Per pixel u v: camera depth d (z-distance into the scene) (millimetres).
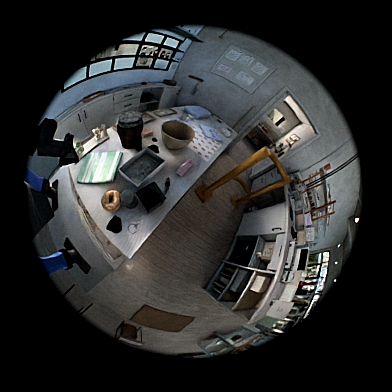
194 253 1099
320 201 1220
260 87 656
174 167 468
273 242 851
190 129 471
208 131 707
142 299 563
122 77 441
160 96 1211
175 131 496
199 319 587
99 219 249
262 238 988
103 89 393
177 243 1072
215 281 946
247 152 2814
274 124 2528
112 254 693
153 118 517
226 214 1518
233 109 1274
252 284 564
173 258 979
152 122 527
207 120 836
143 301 551
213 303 821
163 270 870
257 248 896
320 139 456
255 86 686
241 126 1452
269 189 1067
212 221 1371
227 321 604
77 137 496
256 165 2304
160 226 1070
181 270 947
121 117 244
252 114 1149
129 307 400
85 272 128
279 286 358
